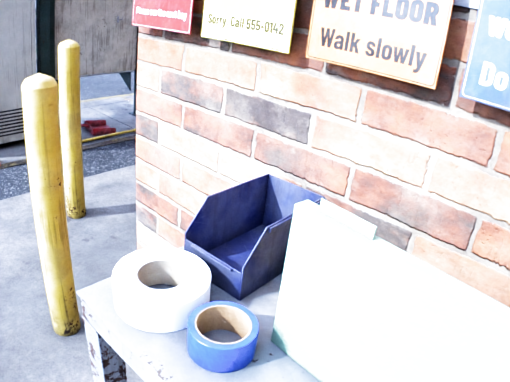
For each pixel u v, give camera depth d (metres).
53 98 1.208
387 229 0.787
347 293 0.488
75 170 2.261
